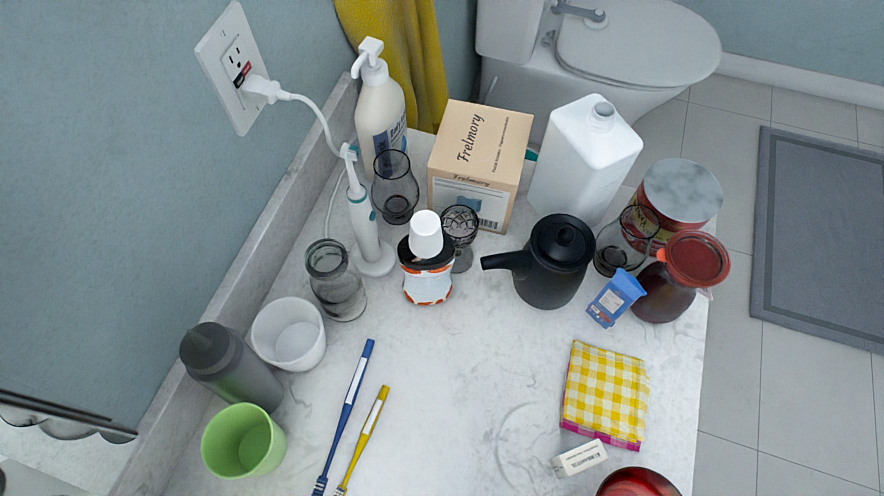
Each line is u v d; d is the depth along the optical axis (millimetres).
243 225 593
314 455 576
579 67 1423
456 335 641
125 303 442
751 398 1436
